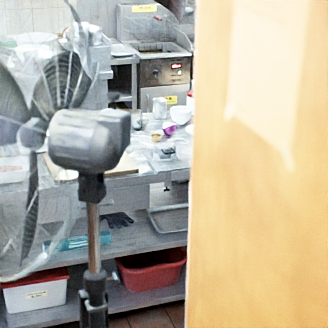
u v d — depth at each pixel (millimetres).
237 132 998
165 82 4566
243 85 953
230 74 994
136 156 2784
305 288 847
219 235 1128
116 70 5137
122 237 2858
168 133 3013
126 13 4813
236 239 1055
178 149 2848
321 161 769
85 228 2930
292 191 848
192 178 1229
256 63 902
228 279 1112
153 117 3267
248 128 957
